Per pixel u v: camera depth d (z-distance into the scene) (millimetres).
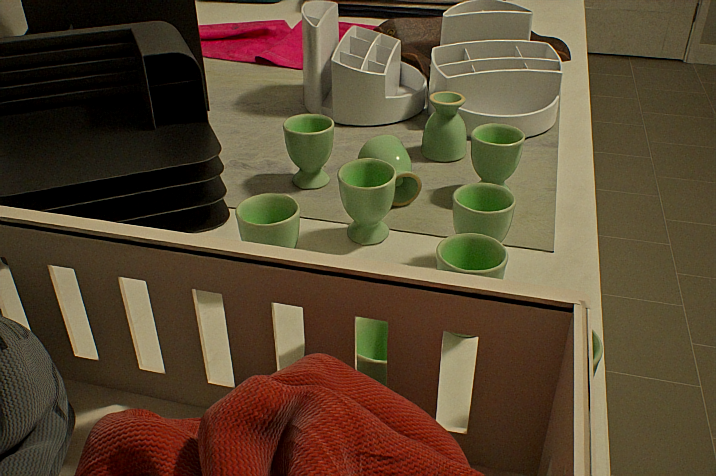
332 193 673
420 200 660
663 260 1973
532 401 358
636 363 1614
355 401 258
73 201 565
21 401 324
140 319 514
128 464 243
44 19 815
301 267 351
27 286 416
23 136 622
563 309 322
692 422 1459
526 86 784
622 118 2852
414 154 745
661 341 1679
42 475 332
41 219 386
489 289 328
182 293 384
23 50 647
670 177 2406
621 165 2486
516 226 619
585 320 309
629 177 2407
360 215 575
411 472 238
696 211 2207
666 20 3381
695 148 2605
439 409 436
